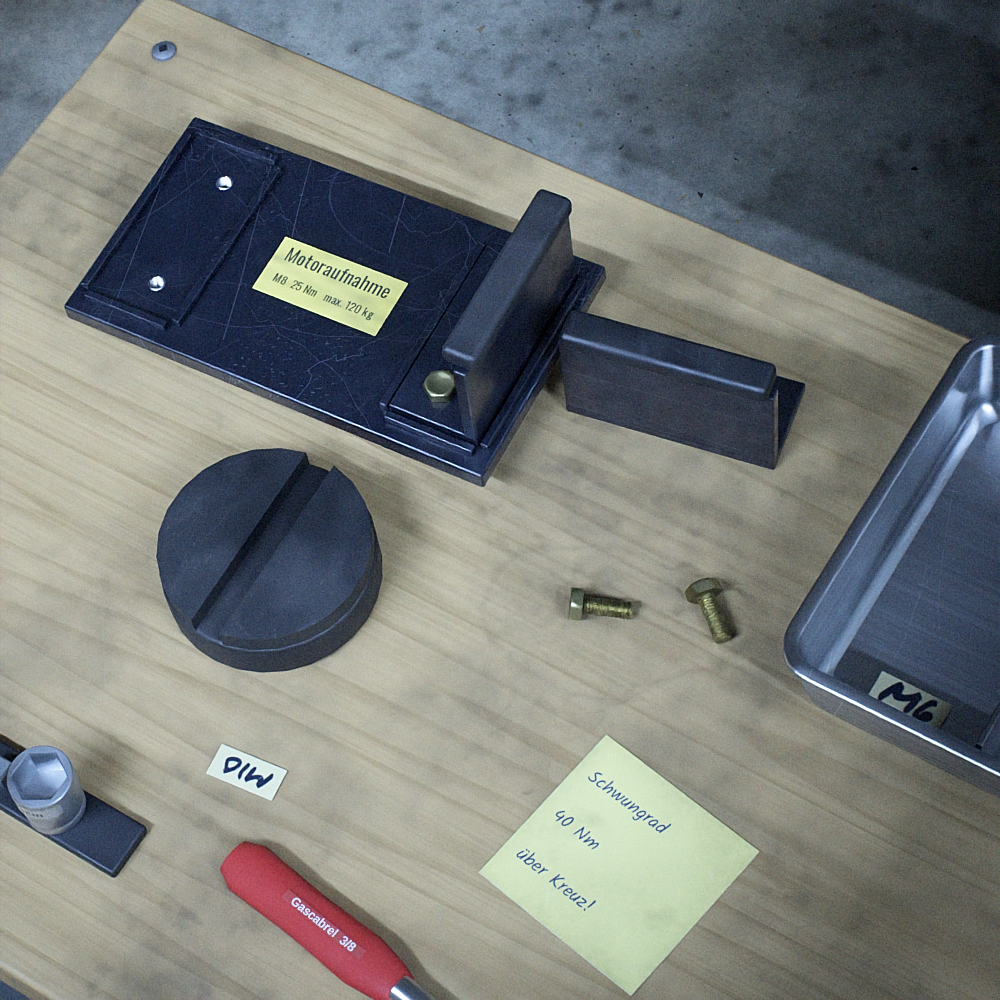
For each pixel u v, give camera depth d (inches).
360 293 46.01
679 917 40.12
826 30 90.14
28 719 43.82
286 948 40.94
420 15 93.49
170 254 47.17
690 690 42.12
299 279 46.39
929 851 40.05
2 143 93.56
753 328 45.51
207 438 46.18
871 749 41.08
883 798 40.62
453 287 45.58
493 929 40.55
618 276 46.55
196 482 44.31
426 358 44.80
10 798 42.84
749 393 41.97
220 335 46.05
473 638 43.25
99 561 45.22
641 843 40.85
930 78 88.34
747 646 42.36
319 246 46.72
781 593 42.75
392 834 41.66
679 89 89.84
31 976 41.40
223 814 42.32
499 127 90.26
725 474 44.09
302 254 46.67
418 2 93.82
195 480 44.33
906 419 44.07
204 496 44.13
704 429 43.80
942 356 44.60
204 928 41.34
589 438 44.89
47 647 44.49
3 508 46.11
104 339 47.68
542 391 45.55
